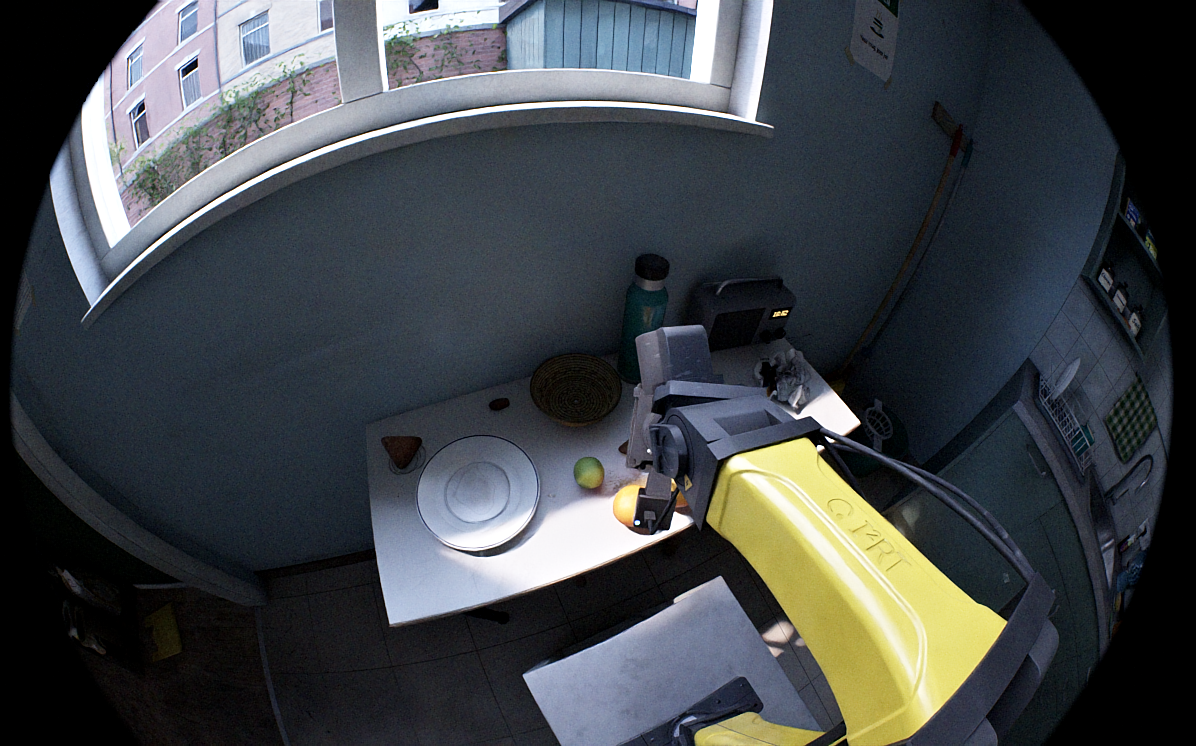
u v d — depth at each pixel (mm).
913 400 1387
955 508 93
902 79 395
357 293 436
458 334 573
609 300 654
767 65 367
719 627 396
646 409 385
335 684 721
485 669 875
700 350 267
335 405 557
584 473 530
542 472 578
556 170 430
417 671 833
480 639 944
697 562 1153
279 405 491
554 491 557
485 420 642
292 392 489
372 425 619
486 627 974
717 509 178
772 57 355
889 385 1527
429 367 597
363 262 408
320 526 815
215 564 661
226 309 329
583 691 339
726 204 577
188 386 351
